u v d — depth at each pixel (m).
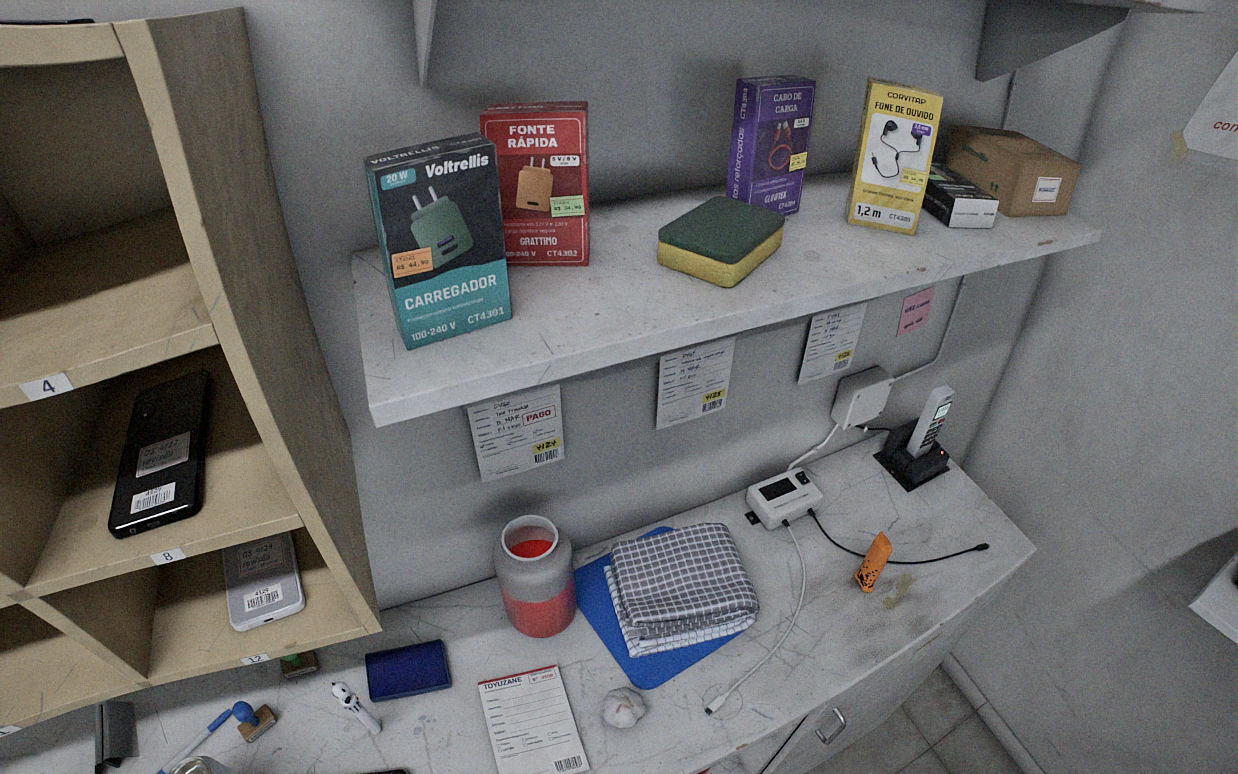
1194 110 0.679
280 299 0.373
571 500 0.805
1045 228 0.589
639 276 0.449
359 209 0.470
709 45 0.509
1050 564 1.147
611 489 0.826
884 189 0.511
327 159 0.433
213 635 0.389
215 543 0.312
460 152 0.319
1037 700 1.202
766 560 0.858
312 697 0.660
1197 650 0.828
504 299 0.390
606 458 0.784
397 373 0.356
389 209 0.316
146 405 0.384
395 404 0.339
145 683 0.351
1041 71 0.704
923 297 0.883
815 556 0.861
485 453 0.680
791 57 0.548
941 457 0.962
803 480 0.927
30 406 0.303
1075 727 1.092
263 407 0.280
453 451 0.669
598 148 0.531
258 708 0.634
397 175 0.308
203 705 0.621
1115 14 0.464
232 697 0.639
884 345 0.911
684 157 0.573
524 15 0.430
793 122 0.485
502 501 0.750
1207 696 0.827
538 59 0.459
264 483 0.345
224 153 0.263
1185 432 0.797
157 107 0.179
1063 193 0.611
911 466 0.952
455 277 0.362
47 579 0.269
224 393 0.413
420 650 0.723
